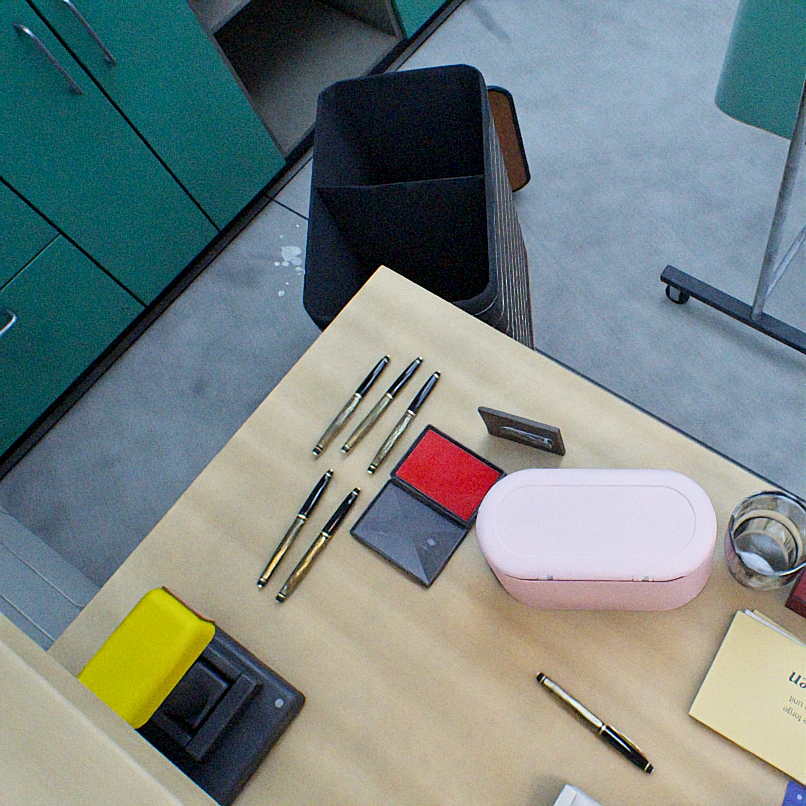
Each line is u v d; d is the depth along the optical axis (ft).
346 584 2.723
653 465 2.845
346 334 3.149
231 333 6.644
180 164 6.068
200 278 6.901
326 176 4.981
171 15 5.441
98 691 2.047
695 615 2.616
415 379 3.046
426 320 3.156
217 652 2.493
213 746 2.400
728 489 2.792
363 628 2.657
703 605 2.628
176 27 5.514
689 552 2.265
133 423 6.335
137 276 6.217
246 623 2.685
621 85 7.588
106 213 5.731
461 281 5.756
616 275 6.677
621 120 7.401
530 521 2.333
